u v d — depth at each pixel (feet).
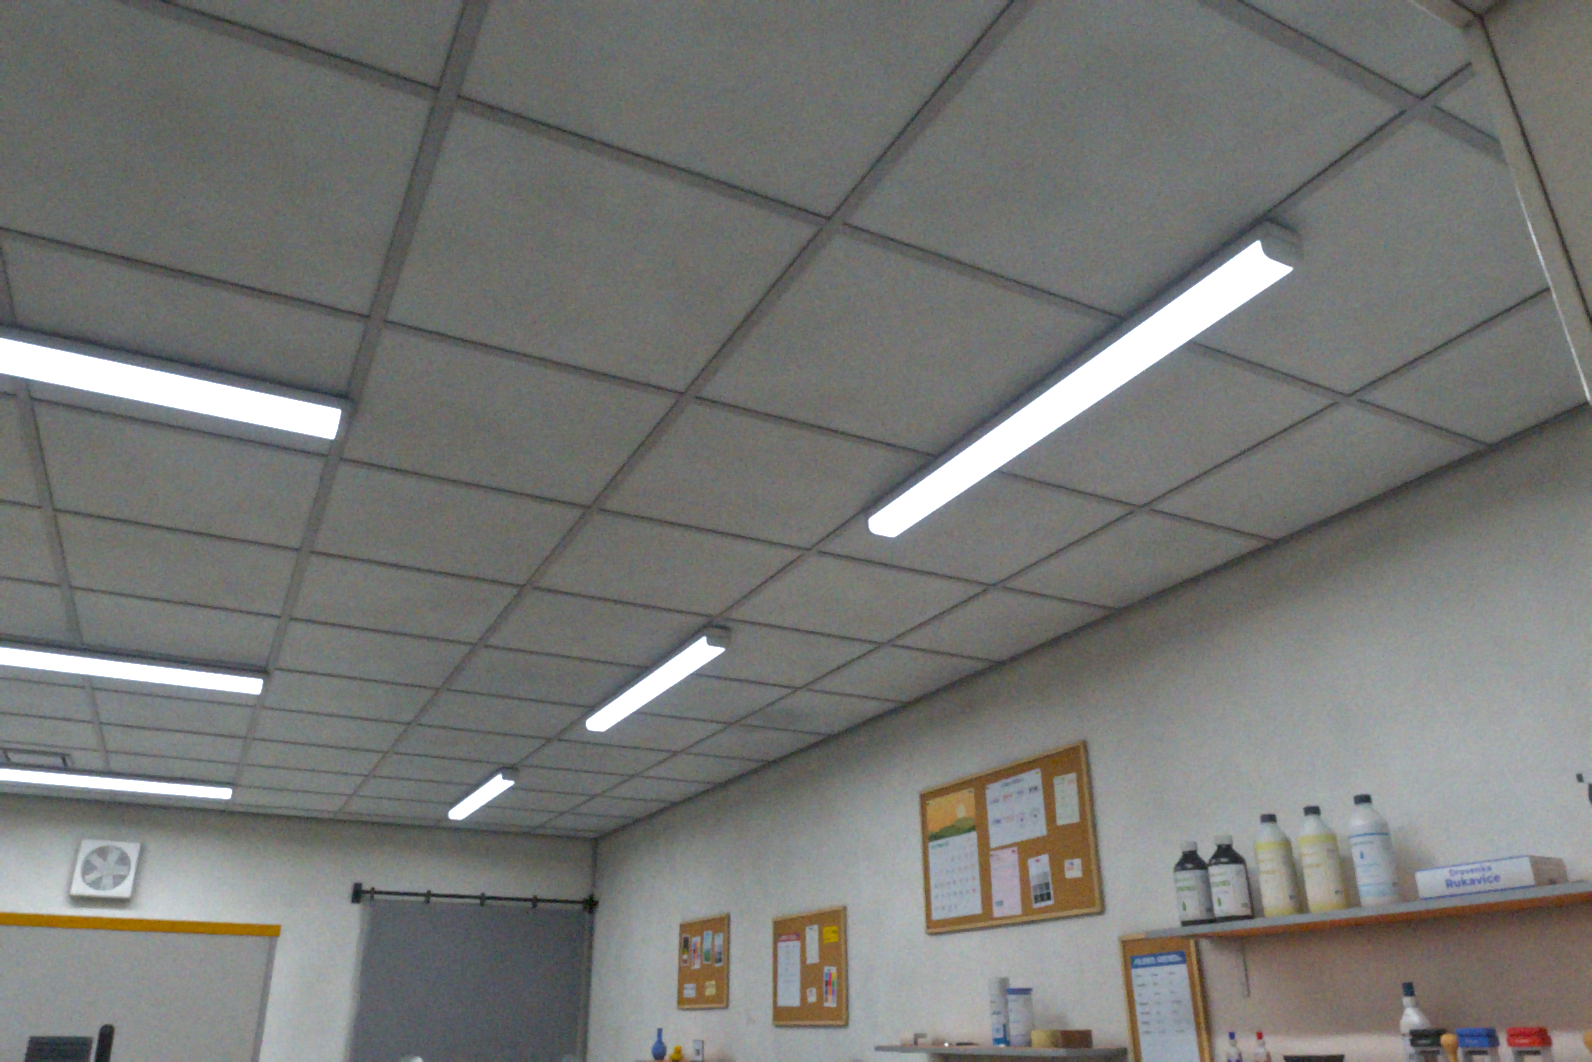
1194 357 7.009
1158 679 10.728
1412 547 8.588
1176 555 9.990
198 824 21.375
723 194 5.585
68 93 4.925
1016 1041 10.848
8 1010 8.069
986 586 10.618
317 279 6.209
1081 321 6.644
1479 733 7.849
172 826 21.159
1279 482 8.647
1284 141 5.276
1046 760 11.904
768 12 4.590
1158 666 10.760
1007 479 8.536
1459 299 6.443
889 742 14.813
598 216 5.752
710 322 6.632
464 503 8.895
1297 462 8.338
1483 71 2.080
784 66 4.854
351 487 8.616
